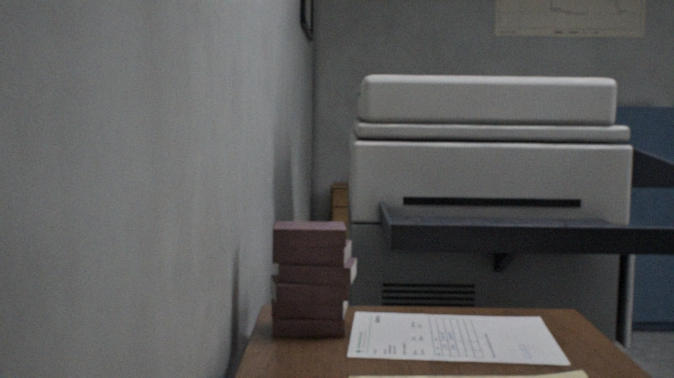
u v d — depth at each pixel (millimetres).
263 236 1506
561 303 1715
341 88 4047
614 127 1678
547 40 4015
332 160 4088
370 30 4014
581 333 1121
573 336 1106
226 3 976
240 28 1116
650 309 3705
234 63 1058
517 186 1687
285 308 1087
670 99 4045
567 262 1705
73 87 420
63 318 410
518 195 1689
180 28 699
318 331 1083
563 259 1704
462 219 1657
